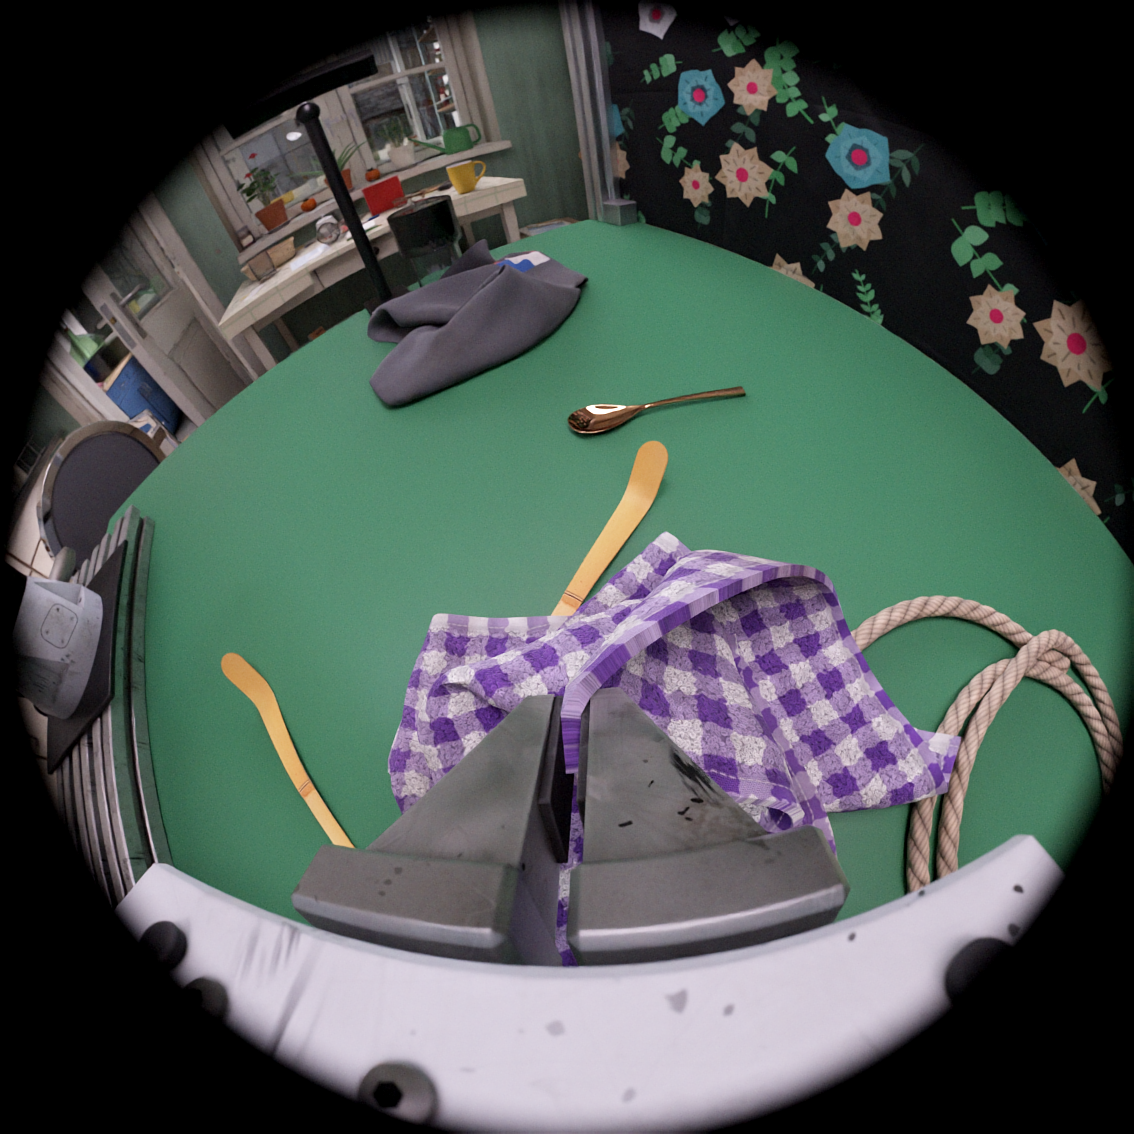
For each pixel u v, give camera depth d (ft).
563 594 0.684
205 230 2.769
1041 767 0.401
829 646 0.535
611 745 0.222
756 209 1.090
